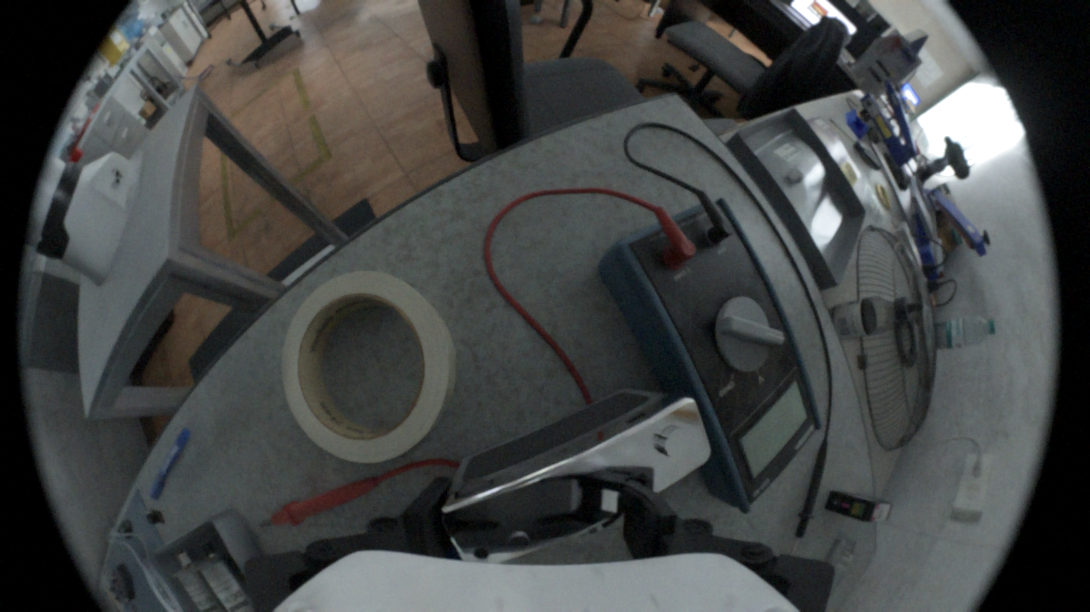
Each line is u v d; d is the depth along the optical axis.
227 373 0.139
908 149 0.366
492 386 0.163
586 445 0.103
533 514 0.092
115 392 0.119
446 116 0.505
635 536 0.098
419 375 0.159
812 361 0.195
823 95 0.773
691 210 0.154
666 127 0.205
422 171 1.016
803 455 0.182
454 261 0.170
